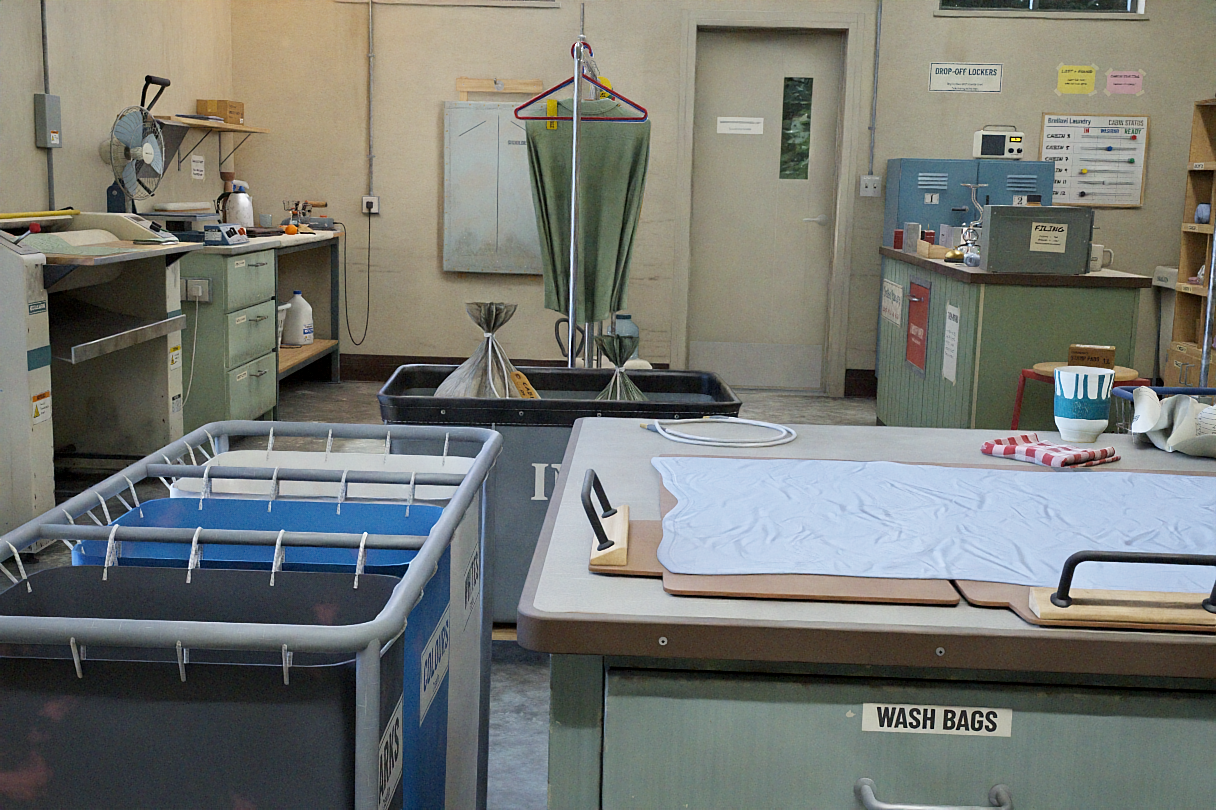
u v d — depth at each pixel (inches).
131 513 65.38
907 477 64.31
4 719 46.16
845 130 304.39
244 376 239.32
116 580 56.49
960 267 198.17
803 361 319.11
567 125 187.78
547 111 187.43
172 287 208.60
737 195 313.70
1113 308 186.98
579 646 43.91
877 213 307.46
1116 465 70.42
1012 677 45.06
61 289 187.27
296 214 304.42
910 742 44.85
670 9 301.95
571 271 163.56
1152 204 305.41
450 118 304.84
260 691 45.74
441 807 67.69
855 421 282.40
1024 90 302.41
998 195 288.76
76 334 183.79
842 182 306.16
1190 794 44.84
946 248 224.43
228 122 279.30
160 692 45.84
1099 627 44.28
